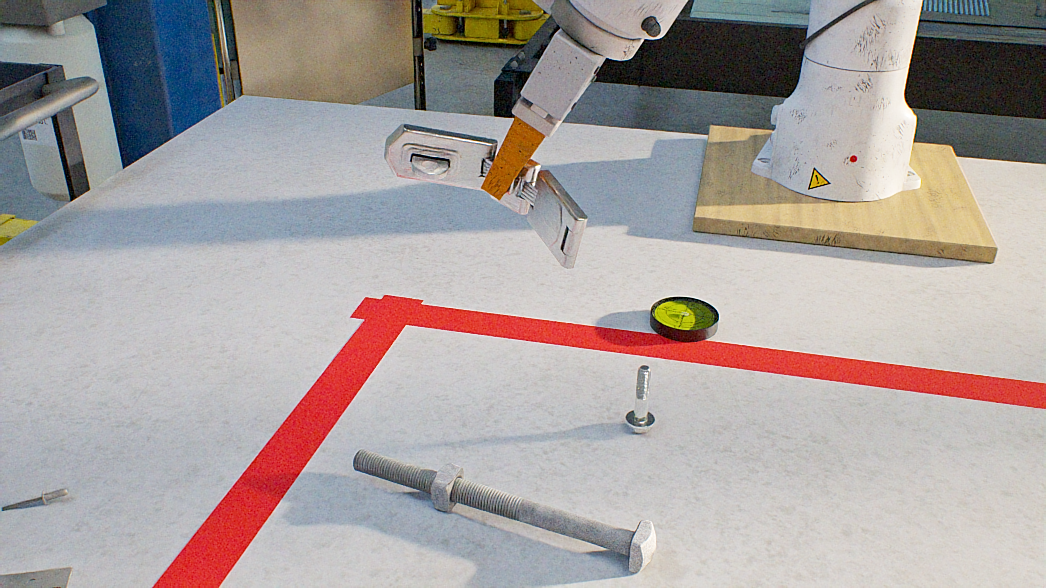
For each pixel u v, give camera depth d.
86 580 0.576
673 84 2.783
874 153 1.032
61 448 0.686
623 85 4.164
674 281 0.919
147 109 1.872
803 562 0.596
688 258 0.962
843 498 0.649
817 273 0.937
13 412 0.723
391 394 0.750
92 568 0.585
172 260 0.945
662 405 0.741
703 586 0.578
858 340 0.828
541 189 0.716
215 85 2.020
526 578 0.582
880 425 0.721
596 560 0.596
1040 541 0.615
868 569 0.592
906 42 0.988
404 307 0.868
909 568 0.593
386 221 1.031
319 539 0.609
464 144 0.737
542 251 0.972
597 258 0.960
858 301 0.889
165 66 1.832
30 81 1.156
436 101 3.938
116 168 1.815
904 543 0.612
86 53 1.692
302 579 0.579
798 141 1.059
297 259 0.950
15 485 0.651
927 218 1.010
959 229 0.987
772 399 0.749
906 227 0.990
